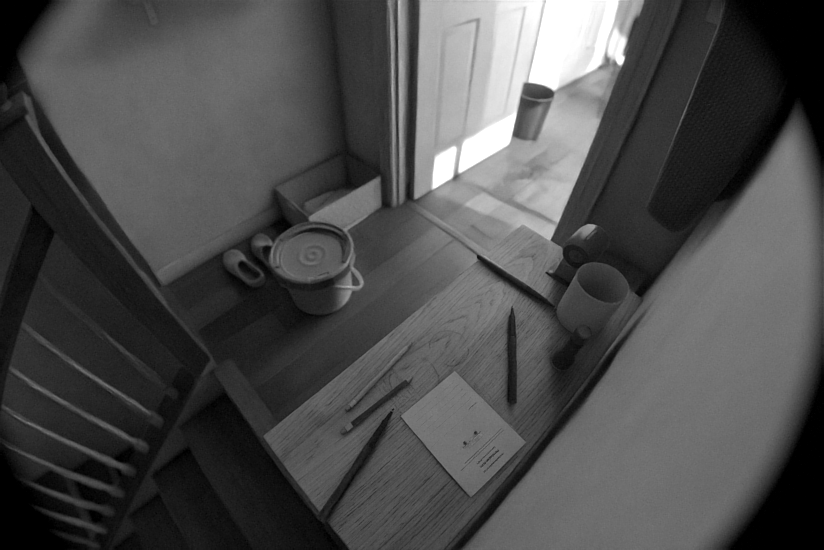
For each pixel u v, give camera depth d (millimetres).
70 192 736
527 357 590
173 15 1091
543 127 2468
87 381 2208
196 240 1661
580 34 2576
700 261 416
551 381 564
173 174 1413
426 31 1364
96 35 970
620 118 897
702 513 80
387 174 1822
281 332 1506
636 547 97
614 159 963
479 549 326
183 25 1131
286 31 1389
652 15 711
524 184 2083
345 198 1737
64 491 2223
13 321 786
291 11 1353
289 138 1697
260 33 1326
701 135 491
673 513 94
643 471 139
